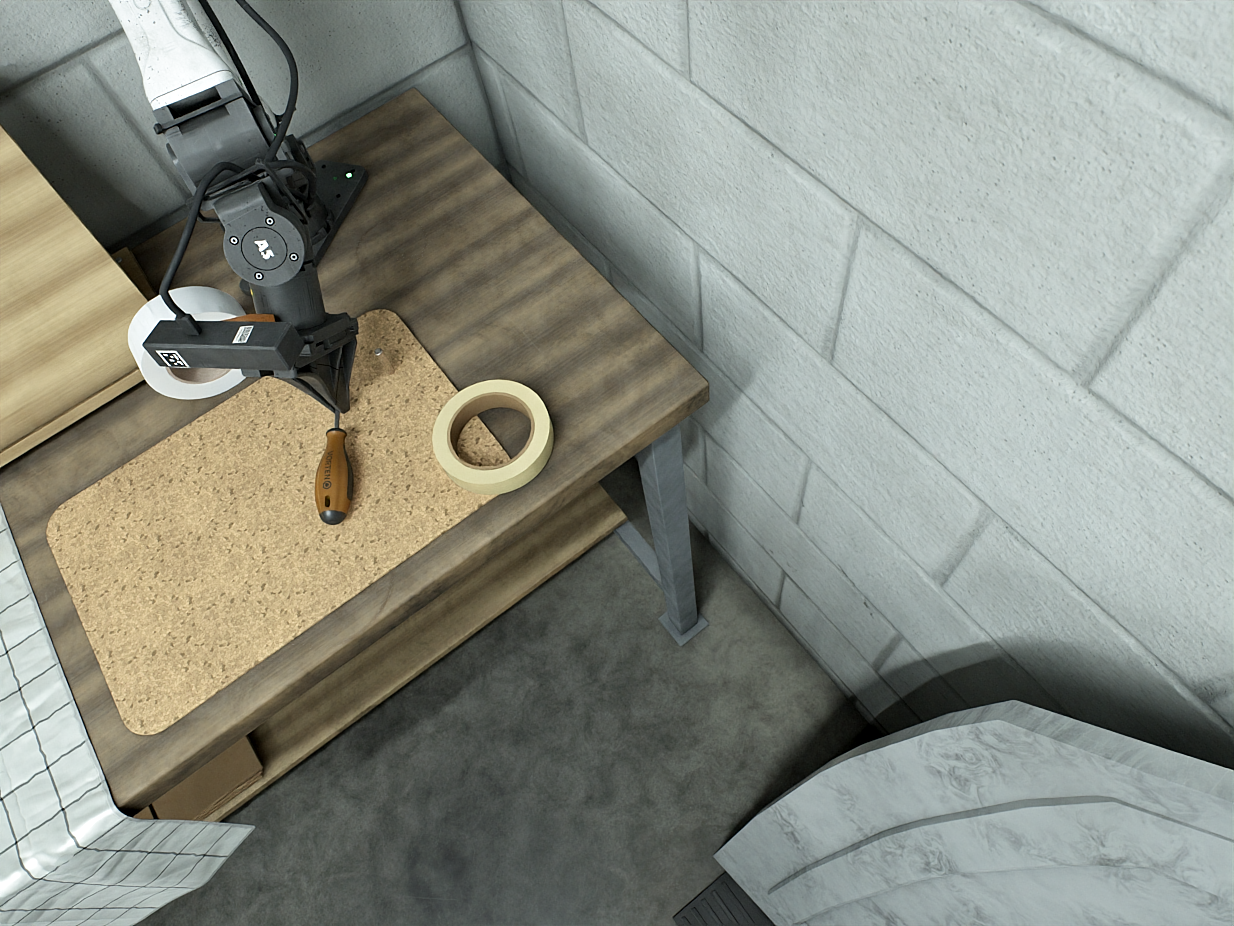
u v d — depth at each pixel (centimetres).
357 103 104.3
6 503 82.6
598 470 78.6
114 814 67.6
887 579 100.0
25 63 80.0
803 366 84.9
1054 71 41.8
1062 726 60.0
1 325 79.9
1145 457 52.6
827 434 89.8
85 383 85.0
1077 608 69.5
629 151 88.4
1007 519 70.2
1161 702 67.5
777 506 118.4
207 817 133.9
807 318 78.1
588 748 150.6
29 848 66.6
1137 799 56.4
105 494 81.4
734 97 66.4
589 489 153.5
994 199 50.2
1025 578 73.6
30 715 72.0
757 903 134.3
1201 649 59.3
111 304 83.5
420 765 152.4
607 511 151.1
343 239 94.1
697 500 153.3
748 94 64.6
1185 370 46.1
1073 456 58.4
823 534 109.0
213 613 74.3
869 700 137.7
